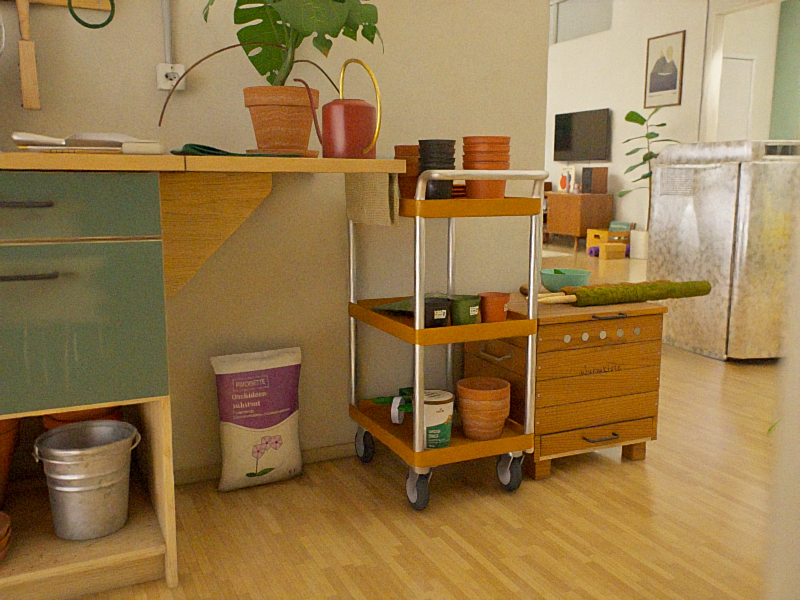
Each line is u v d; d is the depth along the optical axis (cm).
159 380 147.5
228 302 207.5
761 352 338.8
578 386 210.7
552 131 949.6
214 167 144.2
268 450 205.2
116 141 152.2
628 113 757.5
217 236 177.9
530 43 236.1
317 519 187.4
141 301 144.0
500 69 233.0
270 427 204.5
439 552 171.3
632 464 223.9
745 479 213.8
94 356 141.9
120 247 141.1
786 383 23.2
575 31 905.8
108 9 183.3
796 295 22.7
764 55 831.0
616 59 838.9
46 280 136.6
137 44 188.8
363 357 227.2
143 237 144.6
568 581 159.6
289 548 173.0
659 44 778.9
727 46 807.0
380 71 216.6
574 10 905.1
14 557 150.8
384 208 178.8
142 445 186.3
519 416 212.8
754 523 187.0
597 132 861.2
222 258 205.1
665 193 373.8
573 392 210.2
